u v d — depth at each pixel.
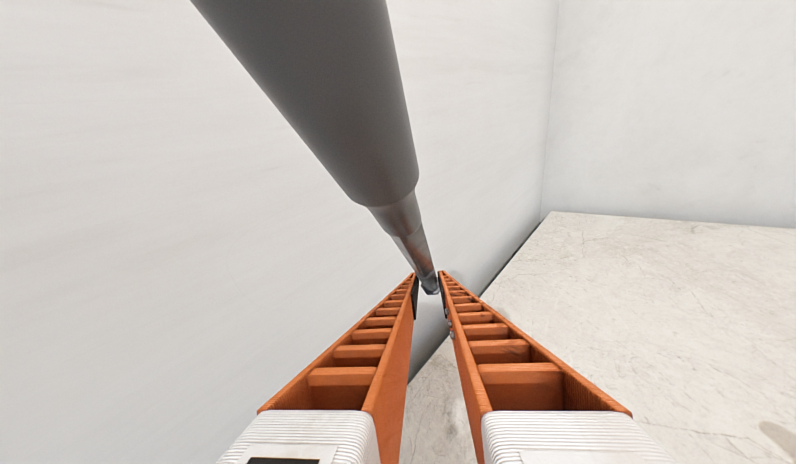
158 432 0.176
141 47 0.127
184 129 0.146
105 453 0.157
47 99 0.111
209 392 0.194
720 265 0.416
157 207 0.146
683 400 0.265
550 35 0.519
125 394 0.157
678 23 0.424
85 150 0.122
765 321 0.317
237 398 0.212
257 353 0.216
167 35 0.132
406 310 0.073
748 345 0.297
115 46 0.121
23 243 0.116
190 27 0.138
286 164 0.194
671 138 0.513
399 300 0.081
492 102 0.409
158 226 0.149
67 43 0.111
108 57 0.120
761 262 0.400
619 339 0.344
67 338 0.133
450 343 0.411
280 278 0.214
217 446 0.210
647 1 0.433
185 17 0.135
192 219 0.160
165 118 0.140
